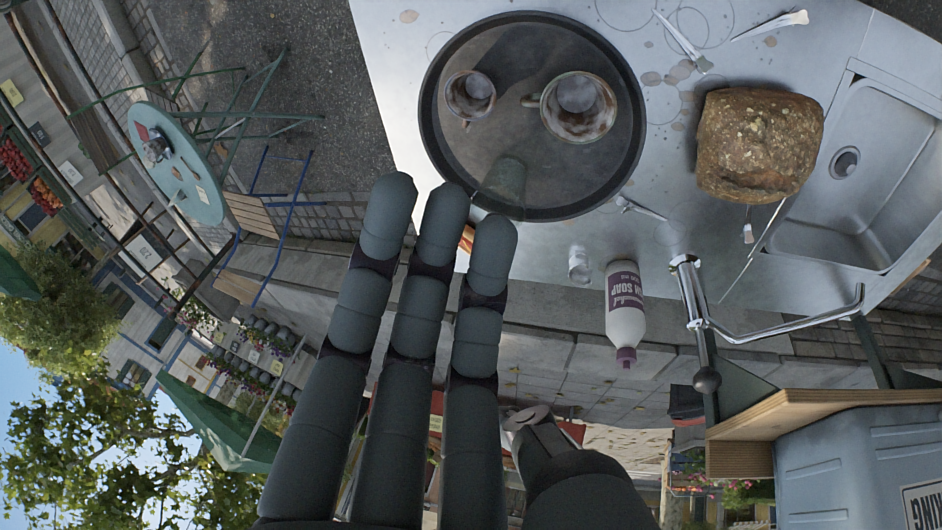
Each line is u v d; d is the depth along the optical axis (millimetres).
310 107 1287
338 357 78
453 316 1532
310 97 1241
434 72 324
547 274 570
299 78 1166
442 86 348
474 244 90
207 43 1050
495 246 86
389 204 77
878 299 284
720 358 364
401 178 77
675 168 331
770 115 186
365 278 84
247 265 2119
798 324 238
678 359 1176
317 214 1952
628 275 453
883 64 102
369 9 285
